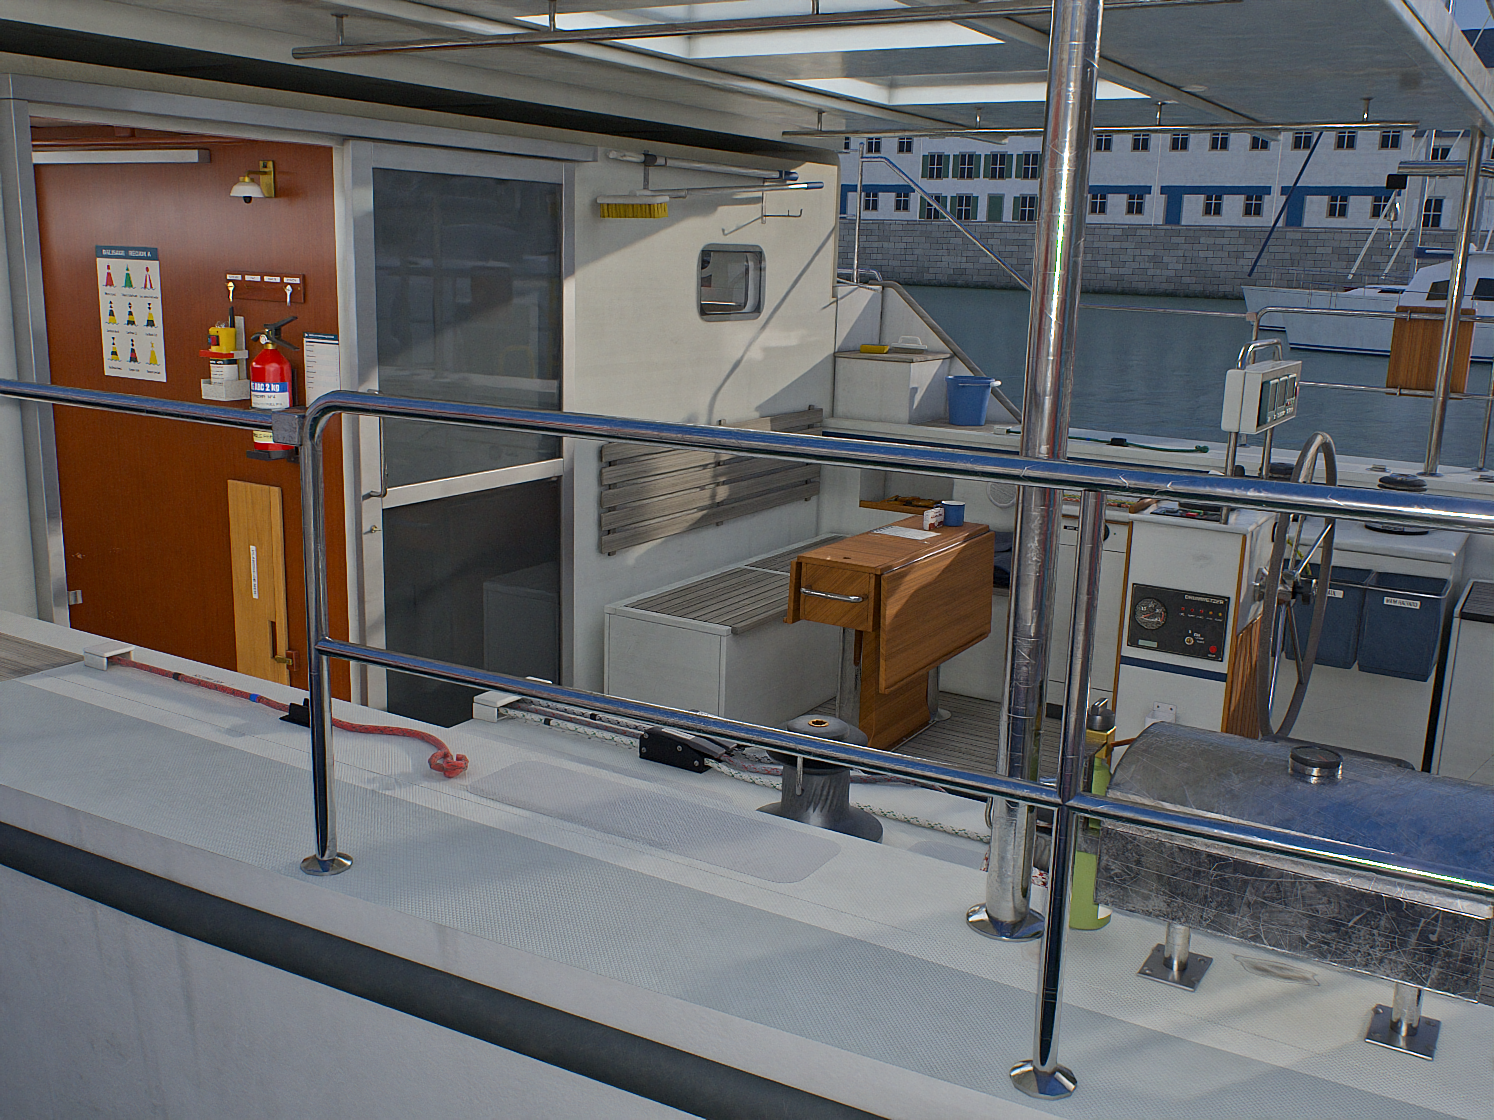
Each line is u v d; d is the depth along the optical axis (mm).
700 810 1849
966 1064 1289
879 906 1594
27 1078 2049
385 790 1886
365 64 3655
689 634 4697
